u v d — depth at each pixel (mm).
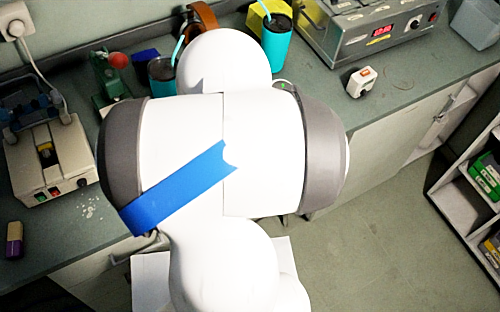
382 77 1299
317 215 1865
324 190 325
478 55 1405
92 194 1006
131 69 1236
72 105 1147
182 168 304
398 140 1600
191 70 380
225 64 374
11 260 898
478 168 1686
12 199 979
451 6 1549
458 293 1840
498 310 1804
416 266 1901
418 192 2121
